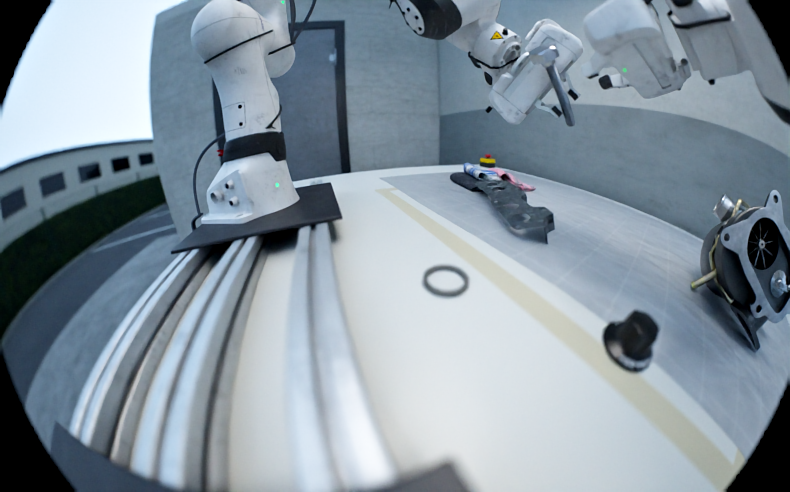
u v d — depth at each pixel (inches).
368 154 66.78
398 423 3.42
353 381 3.21
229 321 5.09
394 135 67.03
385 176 32.45
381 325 6.37
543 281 7.73
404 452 2.76
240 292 6.53
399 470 2.37
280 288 7.94
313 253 8.25
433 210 16.52
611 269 7.53
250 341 5.22
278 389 3.92
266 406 3.38
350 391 3.01
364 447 2.04
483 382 4.23
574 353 4.28
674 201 12.21
